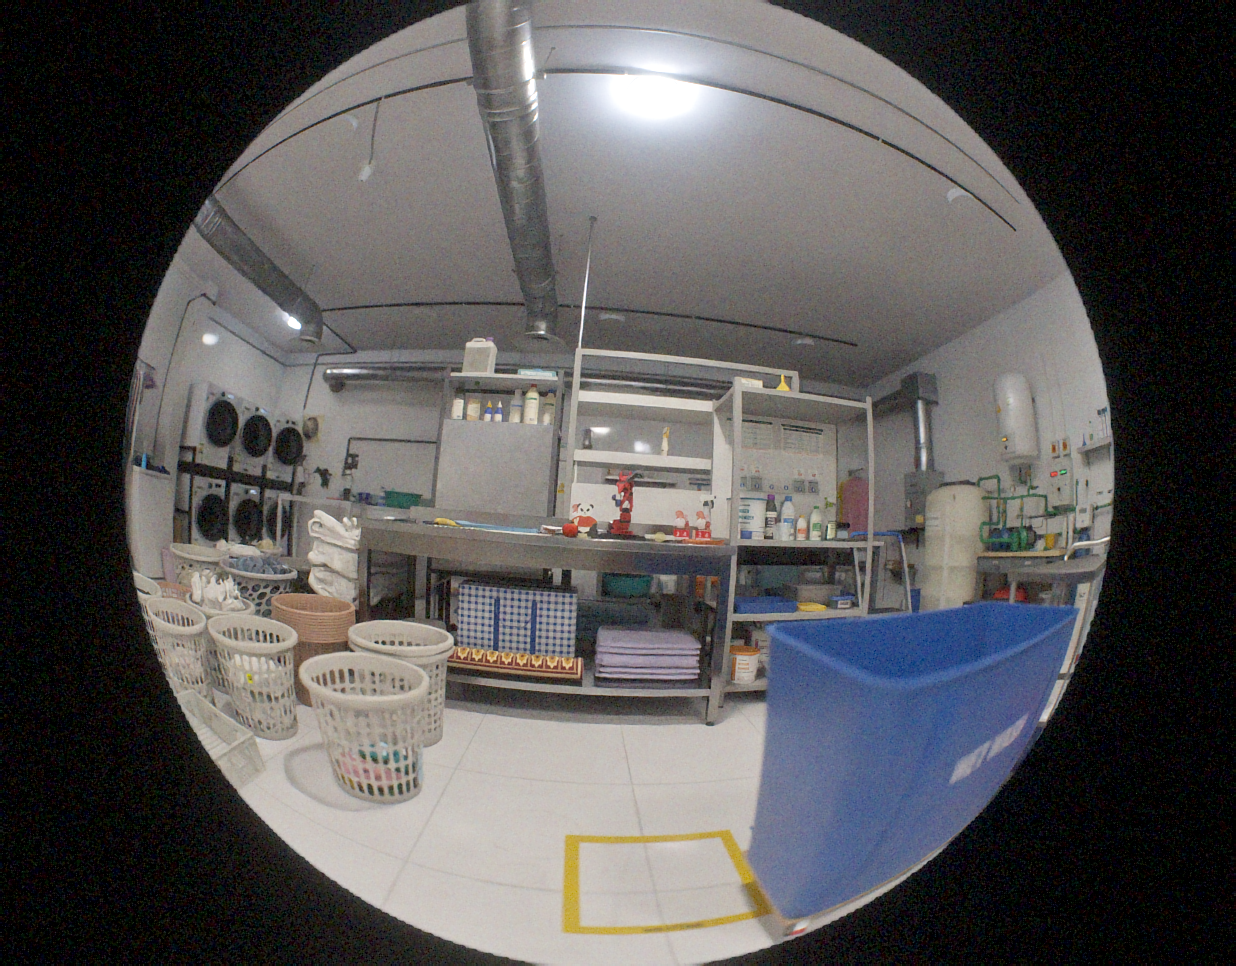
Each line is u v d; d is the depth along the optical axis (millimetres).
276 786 737
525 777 1323
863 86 1244
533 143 1726
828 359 5073
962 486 3288
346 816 791
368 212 2623
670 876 798
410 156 2104
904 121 1380
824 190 2281
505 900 632
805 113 1648
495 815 1047
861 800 434
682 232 3020
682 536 2208
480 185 2507
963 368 3724
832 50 1028
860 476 5768
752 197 2512
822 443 2750
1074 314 1688
